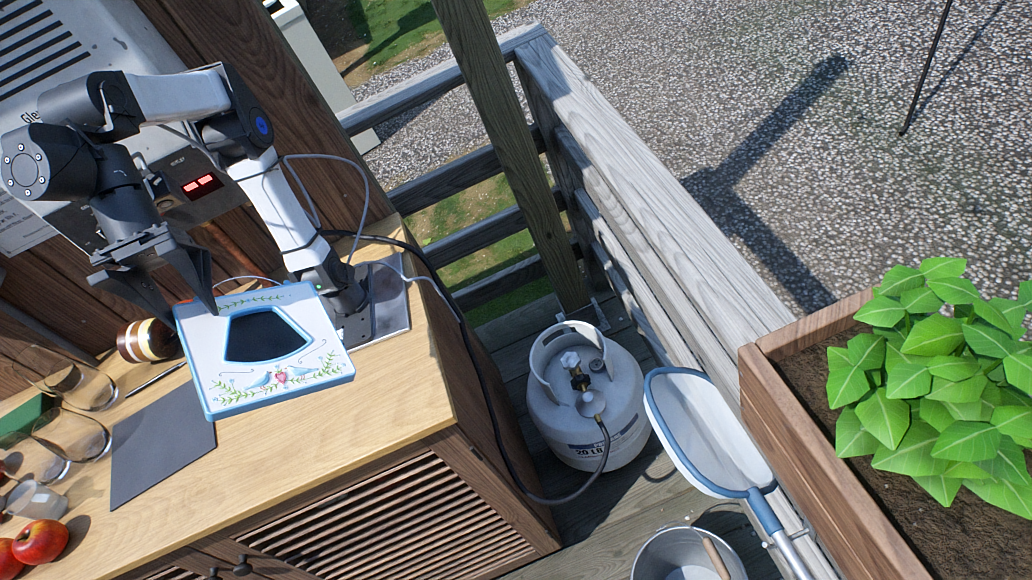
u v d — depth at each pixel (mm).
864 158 2062
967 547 427
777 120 2311
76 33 756
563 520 1610
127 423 1103
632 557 1498
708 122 2427
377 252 1192
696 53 2750
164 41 886
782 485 905
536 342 1432
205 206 975
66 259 1103
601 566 1507
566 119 1123
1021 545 418
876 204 1929
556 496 1658
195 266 662
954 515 441
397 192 1572
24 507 1057
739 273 790
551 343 1484
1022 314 384
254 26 930
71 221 922
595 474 1255
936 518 443
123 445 1070
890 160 2022
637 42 2960
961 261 429
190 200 960
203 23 905
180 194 726
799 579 801
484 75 1237
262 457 960
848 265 1823
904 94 2192
